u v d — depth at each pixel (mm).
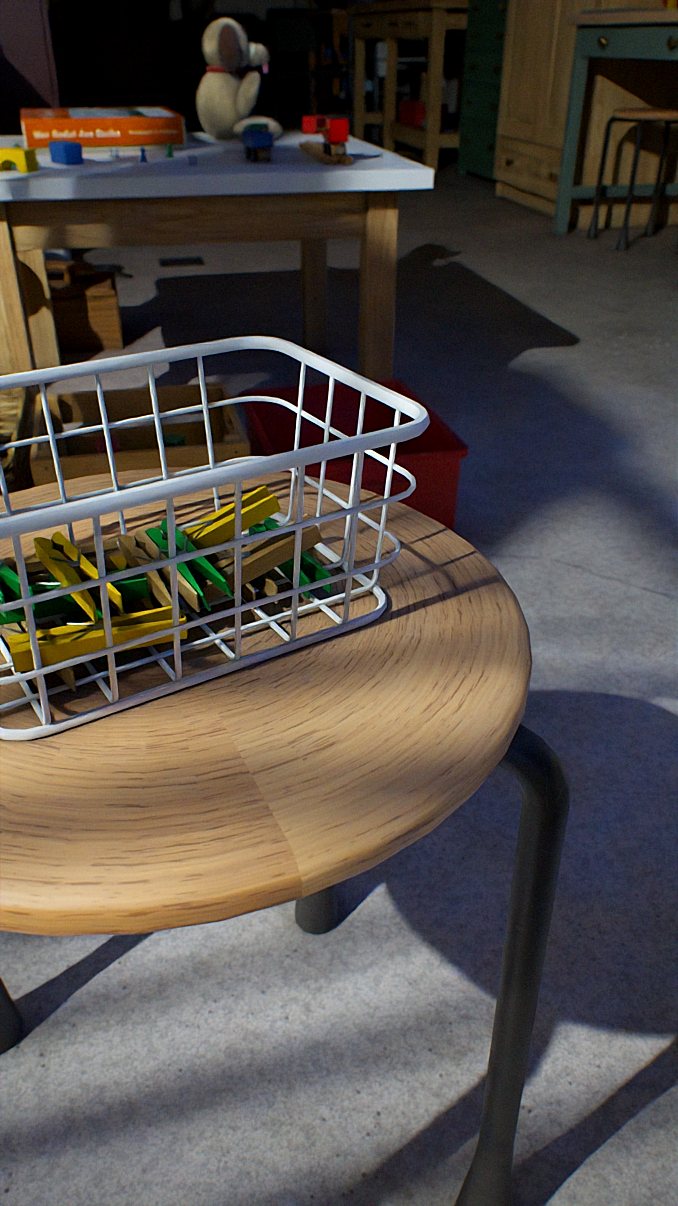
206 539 463
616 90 3627
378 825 328
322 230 1606
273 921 838
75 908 299
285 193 1562
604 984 782
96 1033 743
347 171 1508
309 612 444
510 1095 525
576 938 822
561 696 1125
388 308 1689
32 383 442
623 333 2508
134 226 1538
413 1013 759
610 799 973
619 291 2924
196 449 1287
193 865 308
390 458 426
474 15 4927
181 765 351
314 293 2247
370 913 845
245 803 333
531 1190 642
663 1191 642
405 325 2574
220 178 1472
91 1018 754
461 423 1920
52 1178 649
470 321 2611
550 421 1931
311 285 2235
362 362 1753
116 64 6124
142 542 452
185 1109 690
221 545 359
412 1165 657
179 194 1471
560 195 3672
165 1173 652
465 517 1544
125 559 489
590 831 933
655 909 850
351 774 347
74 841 317
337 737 365
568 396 2066
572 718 1088
